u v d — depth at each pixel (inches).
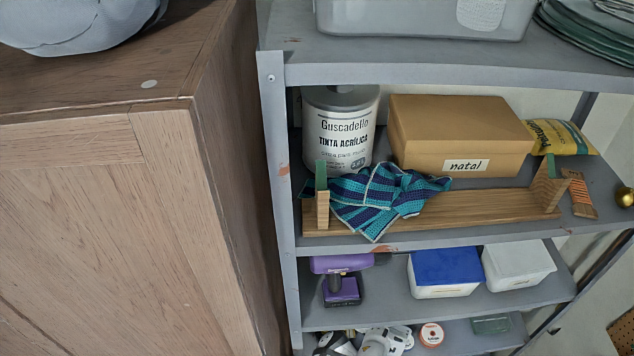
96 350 26.11
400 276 41.17
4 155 11.69
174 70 13.02
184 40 15.23
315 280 40.80
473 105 33.11
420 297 38.51
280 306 45.83
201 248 16.18
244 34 22.68
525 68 17.35
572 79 17.83
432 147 29.42
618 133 40.42
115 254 16.79
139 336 23.87
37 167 12.25
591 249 46.04
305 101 28.40
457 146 29.43
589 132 40.64
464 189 31.20
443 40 19.43
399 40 19.13
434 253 38.67
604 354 41.84
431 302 38.63
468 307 38.02
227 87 17.20
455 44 19.09
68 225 15.13
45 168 12.70
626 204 28.32
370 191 28.39
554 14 22.36
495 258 38.02
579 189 30.46
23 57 15.15
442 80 17.75
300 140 36.08
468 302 38.47
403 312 37.83
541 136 34.18
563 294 38.52
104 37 13.26
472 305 38.17
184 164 12.70
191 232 15.35
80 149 11.86
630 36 17.99
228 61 17.45
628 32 19.34
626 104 37.71
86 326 22.80
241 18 21.42
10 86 12.84
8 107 11.54
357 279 39.33
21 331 23.11
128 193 13.94
